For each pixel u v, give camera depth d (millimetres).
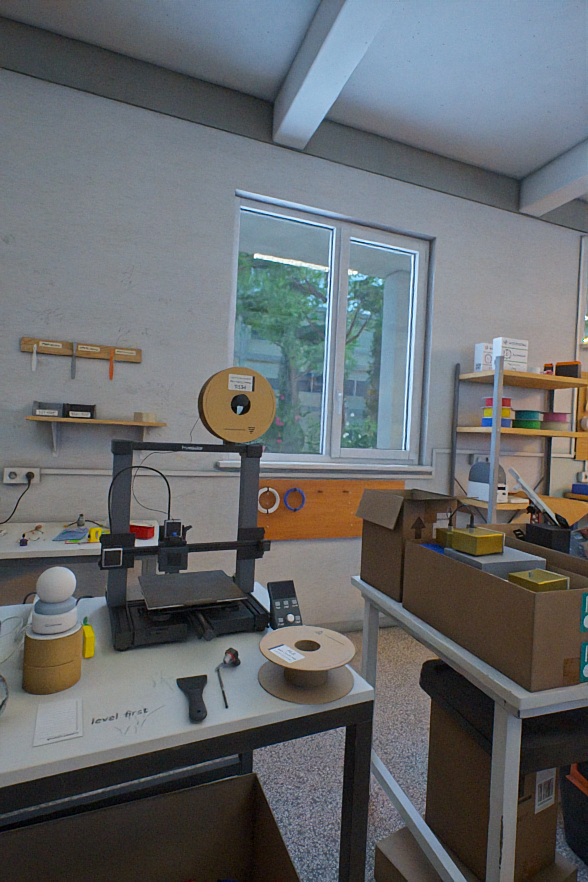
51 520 2366
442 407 3215
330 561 2933
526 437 3496
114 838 1090
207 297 2623
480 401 3333
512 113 2722
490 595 1062
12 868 1013
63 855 1051
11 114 2266
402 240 3133
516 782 1005
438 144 3039
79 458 2406
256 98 2687
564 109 2669
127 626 1068
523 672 964
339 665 890
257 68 2478
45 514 2355
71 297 2377
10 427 2292
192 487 2616
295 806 1564
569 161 3025
